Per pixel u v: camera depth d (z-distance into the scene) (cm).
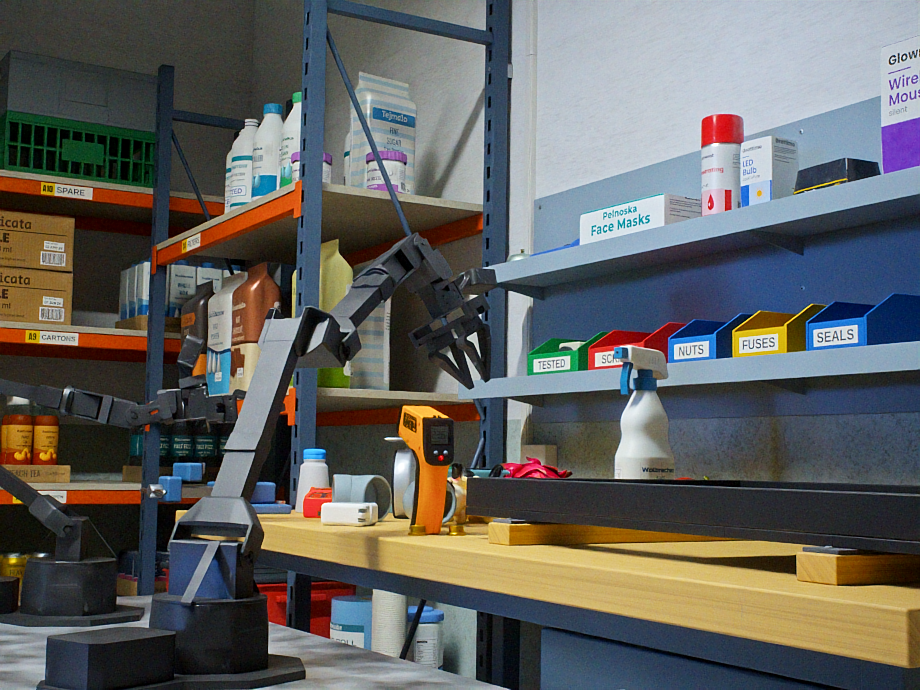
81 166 336.1
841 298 184.4
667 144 223.1
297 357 150.8
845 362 160.2
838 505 104.3
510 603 133.8
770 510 110.9
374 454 313.9
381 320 275.7
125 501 328.9
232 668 131.3
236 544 135.0
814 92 193.5
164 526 380.4
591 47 244.8
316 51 245.8
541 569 123.1
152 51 389.4
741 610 99.2
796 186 177.6
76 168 364.4
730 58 210.3
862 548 101.9
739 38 208.7
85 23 379.6
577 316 240.9
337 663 145.0
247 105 403.7
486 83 268.8
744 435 201.9
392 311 310.4
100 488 325.6
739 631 99.2
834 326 163.3
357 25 338.4
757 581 103.6
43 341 321.4
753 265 200.6
